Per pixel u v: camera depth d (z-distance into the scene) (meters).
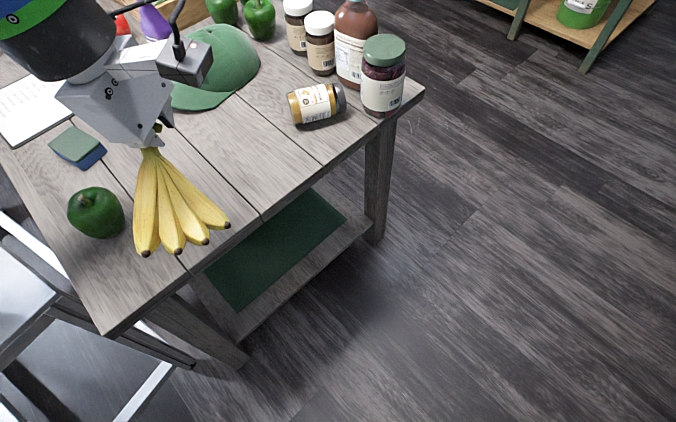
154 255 0.668
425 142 1.742
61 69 0.370
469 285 1.371
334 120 0.823
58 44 0.354
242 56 0.865
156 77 0.472
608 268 1.381
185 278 0.659
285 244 1.290
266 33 0.959
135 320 0.632
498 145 1.713
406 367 1.234
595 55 1.842
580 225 1.479
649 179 1.578
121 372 1.266
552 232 1.468
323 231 1.310
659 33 2.077
